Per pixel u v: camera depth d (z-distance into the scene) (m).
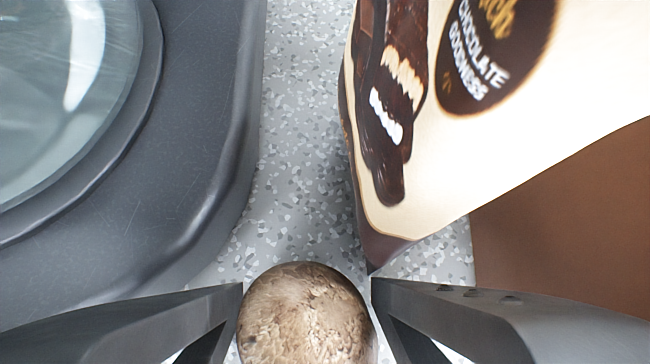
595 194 0.085
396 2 0.060
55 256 0.093
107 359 0.050
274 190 0.149
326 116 0.165
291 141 0.158
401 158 0.063
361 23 0.088
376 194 0.082
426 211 0.068
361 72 0.088
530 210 0.108
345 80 0.109
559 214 0.096
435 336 0.074
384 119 0.070
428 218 0.072
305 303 0.101
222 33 0.127
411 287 0.090
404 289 0.091
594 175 0.086
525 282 0.107
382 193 0.076
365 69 0.085
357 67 0.093
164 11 0.129
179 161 0.106
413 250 0.142
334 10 0.192
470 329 0.060
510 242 0.117
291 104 0.166
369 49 0.082
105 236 0.096
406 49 0.055
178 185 0.103
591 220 0.086
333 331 0.099
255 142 0.134
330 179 0.152
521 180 0.053
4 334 0.056
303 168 0.154
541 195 0.103
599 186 0.084
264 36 0.164
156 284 0.100
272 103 0.166
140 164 0.105
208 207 0.103
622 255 0.079
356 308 0.108
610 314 0.054
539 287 0.101
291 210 0.146
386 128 0.069
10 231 0.092
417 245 0.143
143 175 0.104
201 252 0.110
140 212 0.099
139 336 0.058
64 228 0.096
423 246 0.143
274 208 0.146
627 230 0.078
